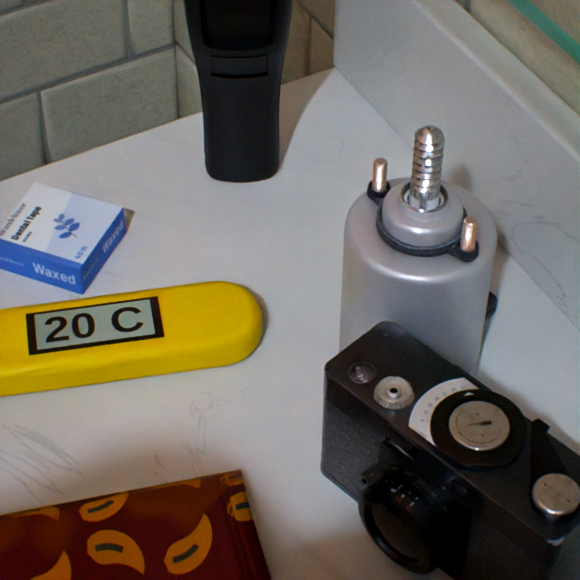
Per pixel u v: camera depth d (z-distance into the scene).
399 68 0.702
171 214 0.688
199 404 0.605
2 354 0.599
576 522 0.483
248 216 0.688
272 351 0.626
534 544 0.485
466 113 0.657
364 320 0.572
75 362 0.598
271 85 0.658
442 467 0.504
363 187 0.703
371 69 0.730
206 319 0.614
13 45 0.984
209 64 0.642
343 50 0.752
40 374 0.597
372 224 0.562
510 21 0.632
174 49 1.065
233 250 0.671
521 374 0.617
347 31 0.740
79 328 0.609
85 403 0.605
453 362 0.583
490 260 0.556
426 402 0.521
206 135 0.688
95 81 1.044
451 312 0.558
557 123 0.599
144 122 1.096
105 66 1.042
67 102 1.044
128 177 0.707
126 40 1.035
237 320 0.614
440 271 0.544
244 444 0.590
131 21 1.024
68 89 1.036
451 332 0.567
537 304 0.647
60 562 0.545
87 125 1.069
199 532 0.549
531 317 0.641
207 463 0.583
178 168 0.712
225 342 0.607
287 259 0.667
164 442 0.590
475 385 0.527
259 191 0.700
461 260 0.548
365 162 0.716
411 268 0.545
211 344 0.606
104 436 0.592
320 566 0.547
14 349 0.601
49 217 0.660
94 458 0.584
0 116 1.019
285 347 0.628
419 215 0.545
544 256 0.638
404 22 0.679
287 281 0.657
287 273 0.660
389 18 0.692
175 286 0.630
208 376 0.616
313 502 0.569
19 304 0.645
